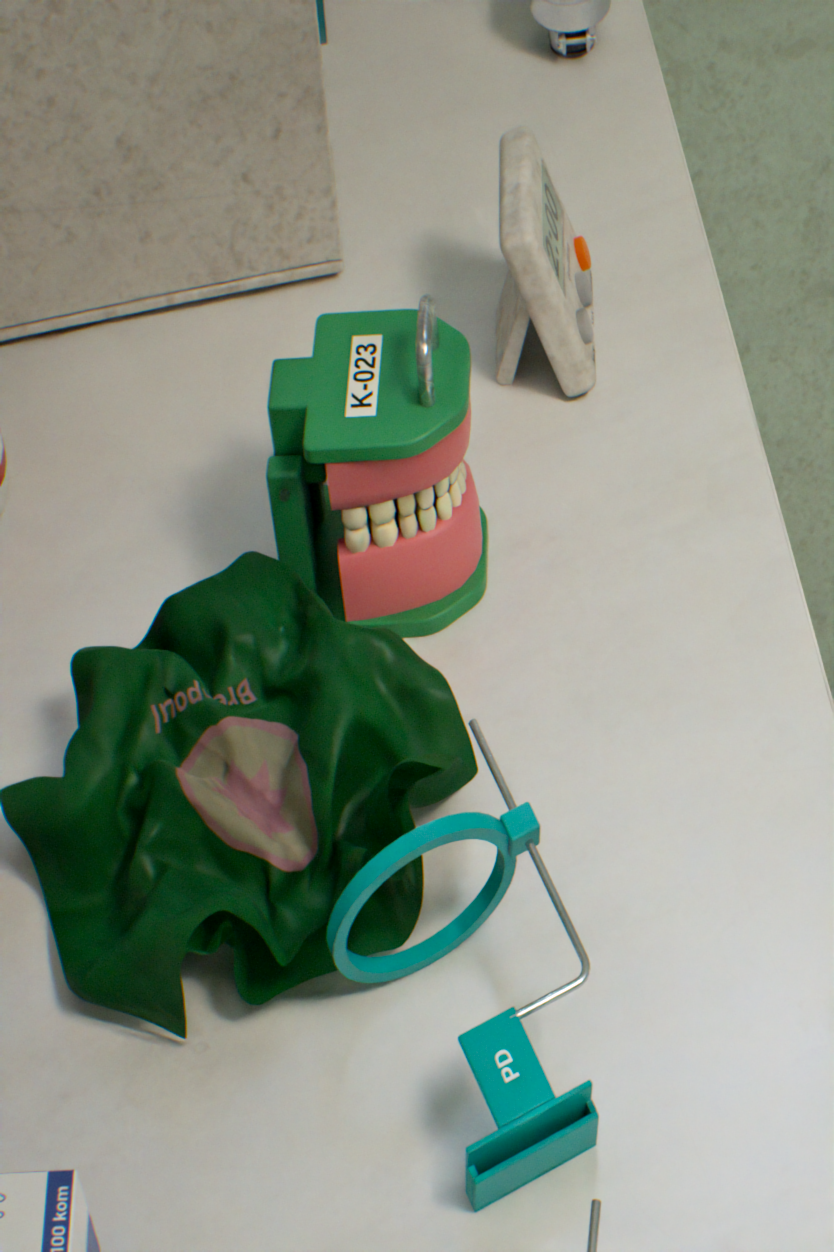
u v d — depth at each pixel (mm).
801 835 985
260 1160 895
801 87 1781
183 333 1147
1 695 1019
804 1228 885
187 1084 913
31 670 1027
